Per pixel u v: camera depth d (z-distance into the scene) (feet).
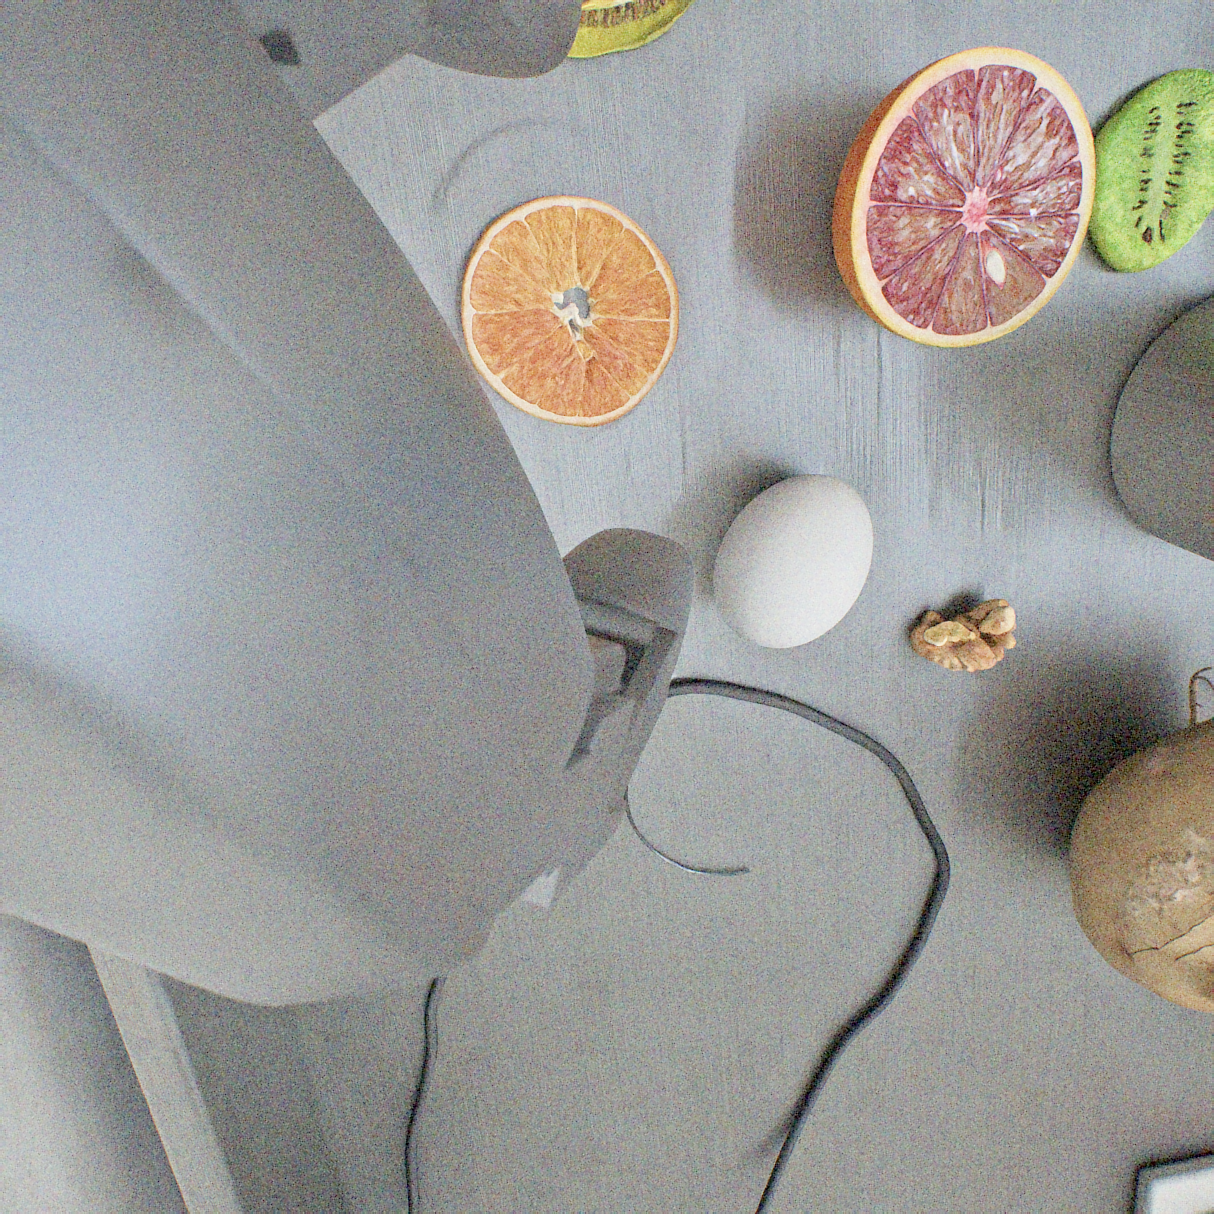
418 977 0.212
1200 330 0.938
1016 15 0.876
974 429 1.009
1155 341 0.984
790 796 1.139
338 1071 1.195
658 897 1.166
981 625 1.040
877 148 0.766
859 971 1.246
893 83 0.883
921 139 0.773
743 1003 1.240
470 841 0.197
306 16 0.225
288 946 0.177
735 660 1.068
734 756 1.110
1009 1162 1.409
